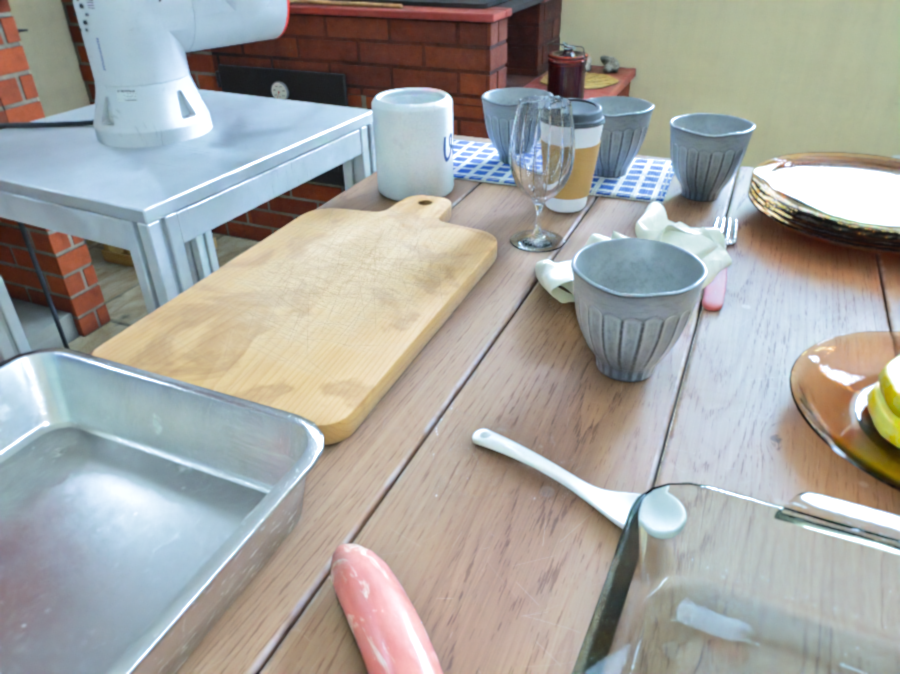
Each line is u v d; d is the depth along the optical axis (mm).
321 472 408
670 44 2277
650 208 615
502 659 305
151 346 496
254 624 322
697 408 454
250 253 627
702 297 584
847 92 2142
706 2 2175
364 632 291
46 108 2386
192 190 744
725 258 566
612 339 448
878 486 391
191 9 858
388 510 382
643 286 497
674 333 444
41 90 2356
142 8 818
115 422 431
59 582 341
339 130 951
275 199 2404
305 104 1053
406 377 489
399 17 1884
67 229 774
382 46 1963
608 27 2327
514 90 879
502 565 349
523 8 1978
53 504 386
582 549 357
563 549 357
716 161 720
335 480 402
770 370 489
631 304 424
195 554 355
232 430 390
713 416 446
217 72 2213
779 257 642
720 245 568
